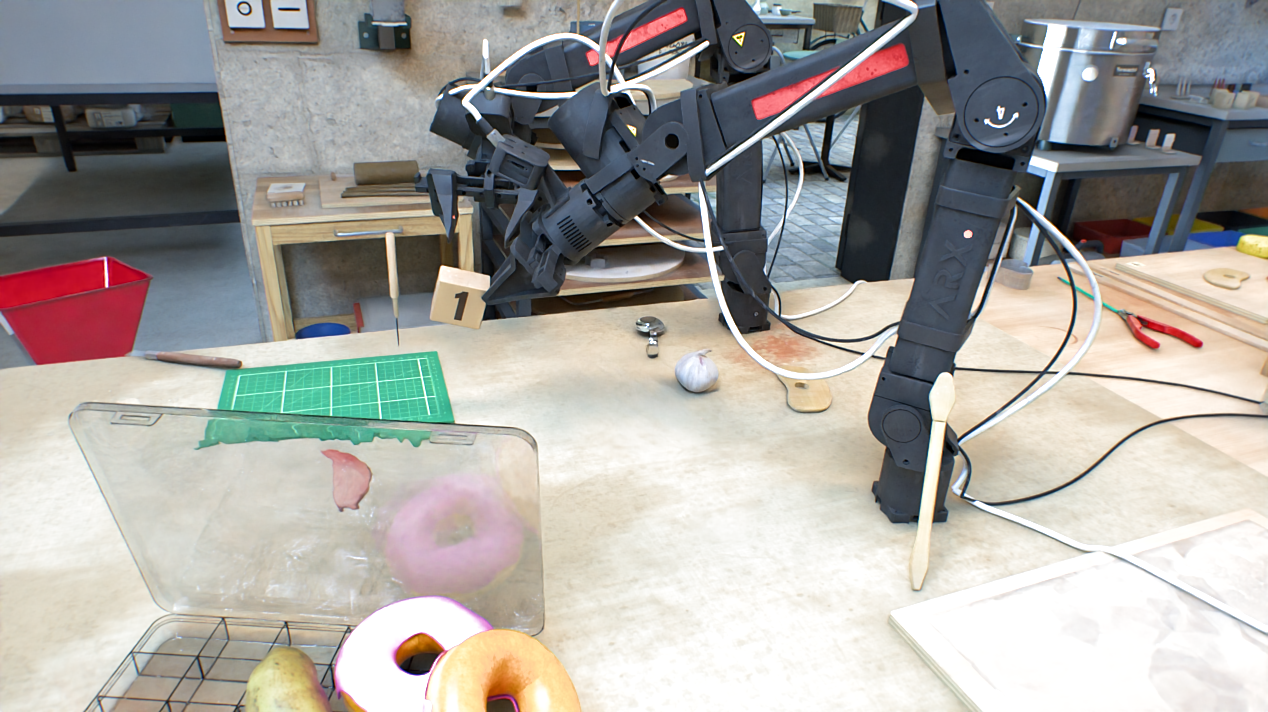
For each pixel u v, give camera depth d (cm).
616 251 255.3
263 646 59.5
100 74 300.6
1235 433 94.2
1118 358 111.4
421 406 90.7
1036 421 94.5
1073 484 83.2
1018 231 329.4
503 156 73.3
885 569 70.2
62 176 458.2
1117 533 76.1
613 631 62.4
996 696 57.0
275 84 231.7
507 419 89.7
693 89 67.6
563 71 93.7
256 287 253.5
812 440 88.6
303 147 241.5
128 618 61.4
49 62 293.6
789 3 699.1
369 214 210.8
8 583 64.1
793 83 64.8
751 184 103.8
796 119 65.8
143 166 485.3
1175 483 84.1
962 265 65.3
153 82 307.7
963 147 62.4
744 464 83.8
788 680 58.9
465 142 97.4
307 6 224.8
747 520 75.4
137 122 525.8
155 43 302.7
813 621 64.2
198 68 311.1
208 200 429.4
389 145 249.2
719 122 68.3
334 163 246.1
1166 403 100.1
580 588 66.4
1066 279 139.4
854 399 97.4
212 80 314.4
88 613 61.6
